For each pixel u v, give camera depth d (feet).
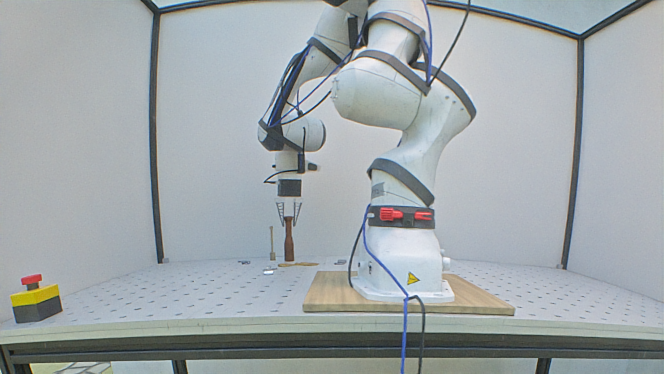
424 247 1.741
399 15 1.406
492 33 2.974
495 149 3.583
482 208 3.872
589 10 3.369
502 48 3.056
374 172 1.807
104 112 2.282
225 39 2.817
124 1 1.973
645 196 2.689
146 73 2.752
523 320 1.695
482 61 3.128
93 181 2.369
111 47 2.071
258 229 3.783
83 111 2.012
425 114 1.626
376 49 1.454
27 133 1.514
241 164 3.457
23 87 1.340
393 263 1.697
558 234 4.047
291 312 1.641
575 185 3.738
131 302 1.898
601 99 2.967
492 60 3.123
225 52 2.886
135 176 3.022
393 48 1.438
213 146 3.333
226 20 2.714
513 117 3.424
